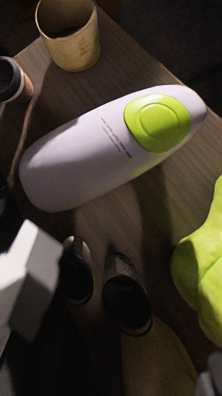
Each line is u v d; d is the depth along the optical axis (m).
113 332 0.239
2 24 1.593
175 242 0.240
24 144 0.333
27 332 0.053
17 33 1.522
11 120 0.352
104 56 0.325
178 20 1.162
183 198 0.248
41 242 0.063
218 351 0.208
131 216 0.261
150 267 0.242
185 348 0.217
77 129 0.194
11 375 0.177
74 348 0.232
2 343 0.170
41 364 0.202
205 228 0.211
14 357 0.189
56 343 0.222
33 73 0.360
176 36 1.145
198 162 0.252
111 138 0.172
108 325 0.242
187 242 0.211
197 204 0.242
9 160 0.335
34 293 0.053
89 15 0.269
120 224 0.263
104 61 0.323
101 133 0.178
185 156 0.257
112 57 0.320
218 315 0.170
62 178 0.184
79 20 0.306
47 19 0.281
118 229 0.262
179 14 1.168
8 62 0.260
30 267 0.054
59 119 0.324
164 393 0.158
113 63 0.317
